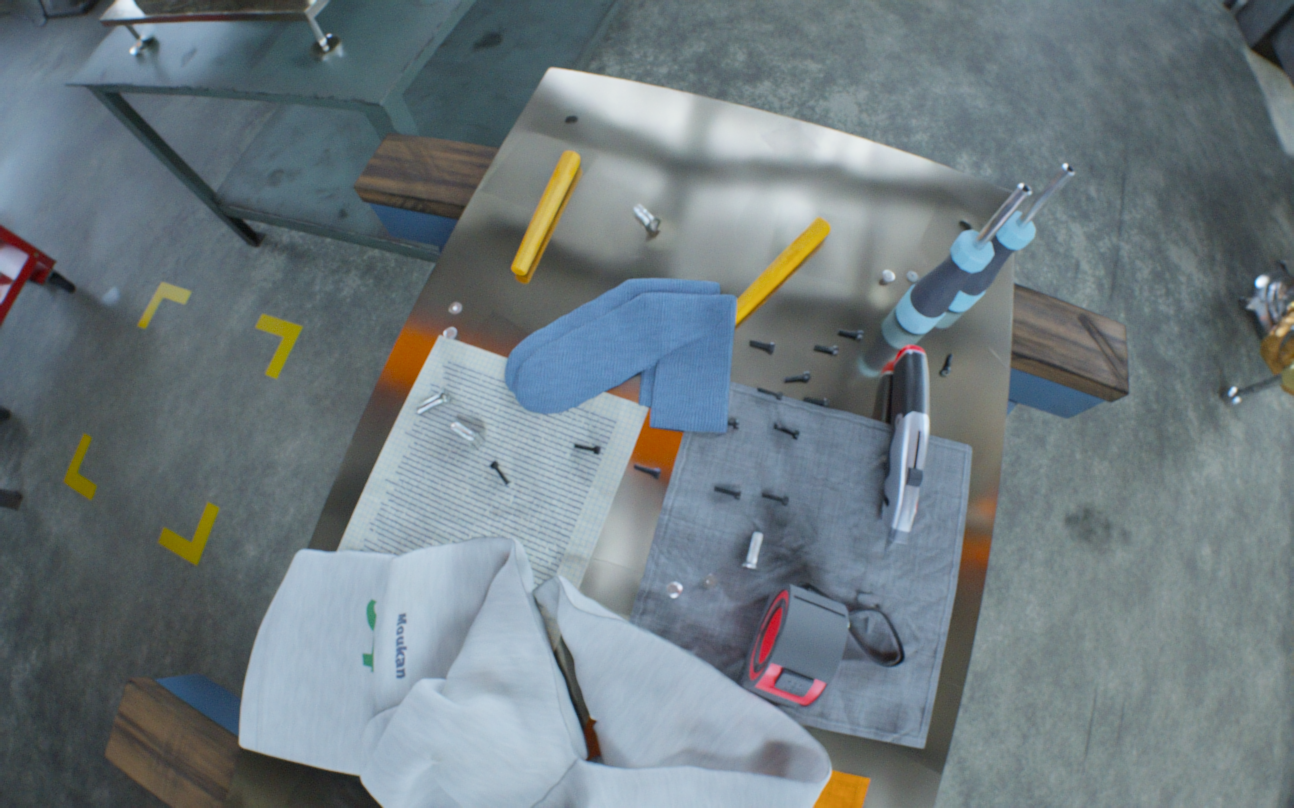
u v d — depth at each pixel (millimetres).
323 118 1191
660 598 427
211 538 1056
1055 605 1021
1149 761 904
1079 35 1631
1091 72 1559
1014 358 529
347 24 688
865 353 494
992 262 433
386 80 641
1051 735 937
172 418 1142
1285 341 991
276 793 370
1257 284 1249
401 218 638
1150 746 914
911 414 427
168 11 606
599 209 541
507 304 507
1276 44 1597
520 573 423
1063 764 916
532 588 421
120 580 1017
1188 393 1174
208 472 1102
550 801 349
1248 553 1040
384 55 659
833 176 558
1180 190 1398
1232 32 1777
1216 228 1356
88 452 1112
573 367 481
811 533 441
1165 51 1652
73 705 917
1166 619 1001
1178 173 1422
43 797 838
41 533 1042
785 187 552
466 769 325
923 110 1443
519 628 395
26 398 1158
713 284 504
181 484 1092
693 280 509
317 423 1141
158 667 961
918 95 1464
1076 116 1474
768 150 568
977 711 960
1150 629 996
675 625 421
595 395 477
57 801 839
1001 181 1366
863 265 523
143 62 695
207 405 1153
